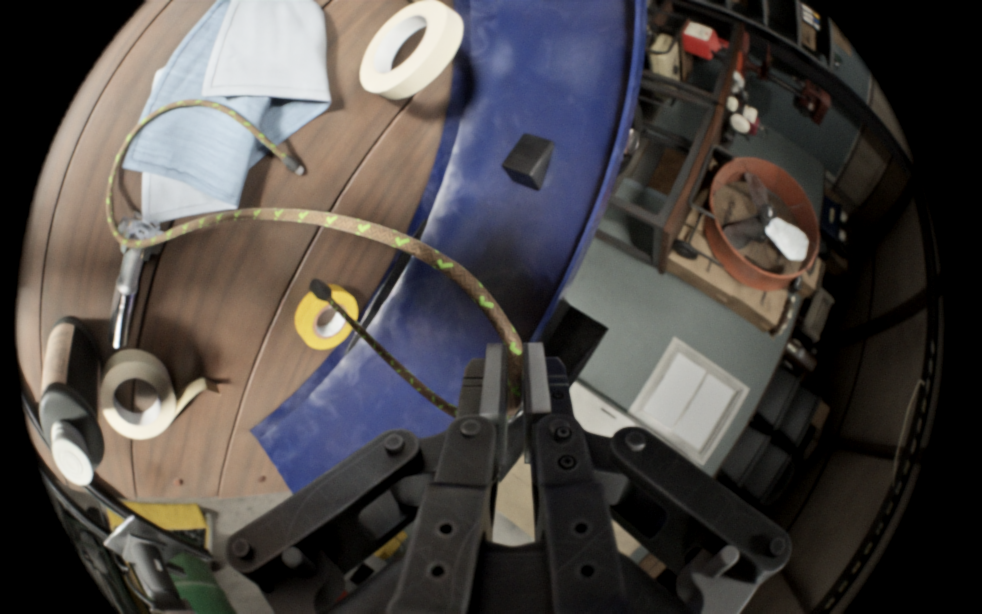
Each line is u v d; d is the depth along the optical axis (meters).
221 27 0.106
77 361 0.101
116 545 0.139
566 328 0.354
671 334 2.734
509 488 2.594
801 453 2.213
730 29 1.425
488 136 0.365
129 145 0.112
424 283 0.435
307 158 0.260
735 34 1.226
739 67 1.294
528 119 0.330
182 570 0.289
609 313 3.013
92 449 0.095
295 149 0.245
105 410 0.154
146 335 0.199
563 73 0.276
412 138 0.335
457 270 0.108
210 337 0.265
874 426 1.260
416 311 0.435
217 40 0.113
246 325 0.296
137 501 0.762
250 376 0.330
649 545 0.067
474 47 0.299
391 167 0.339
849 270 2.206
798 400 2.131
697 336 2.624
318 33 0.173
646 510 0.075
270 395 0.363
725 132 1.556
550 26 0.246
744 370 2.367
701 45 1.221
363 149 0.300
